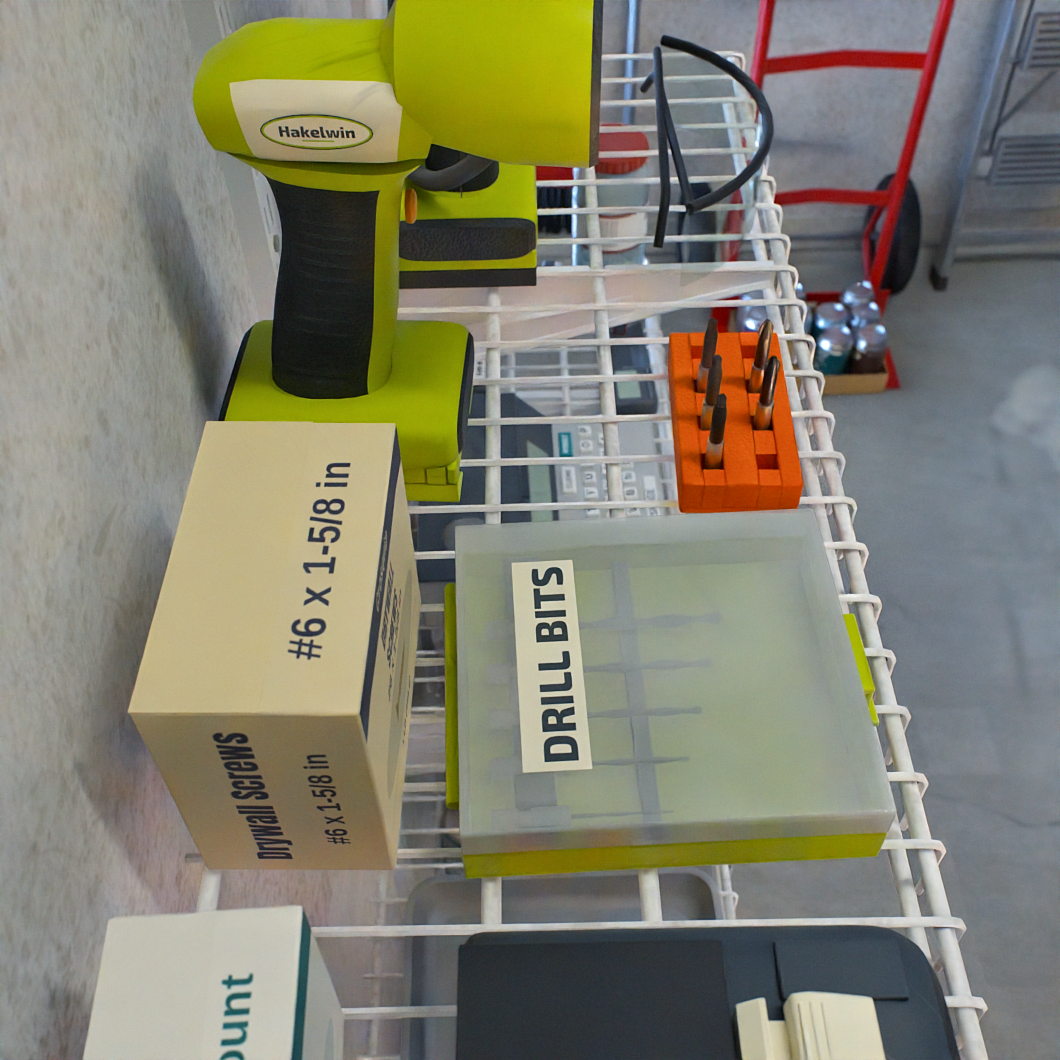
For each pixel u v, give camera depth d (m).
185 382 0.477
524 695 0.403
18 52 0.329
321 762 0.343
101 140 0.390
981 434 2.354
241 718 0.327
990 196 2.652
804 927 0.330
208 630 0.342
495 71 0.364
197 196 0.502
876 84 2.445
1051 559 2.153
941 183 2.624
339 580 0.353
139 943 0.301
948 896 1.760
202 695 0.329
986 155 2.470
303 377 0.477
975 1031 0.367
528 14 0.360
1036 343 2.518
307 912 0.702
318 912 0.736
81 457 0.365
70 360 0.358
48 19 0.350
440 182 0.546
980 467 2.298
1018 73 2.435
